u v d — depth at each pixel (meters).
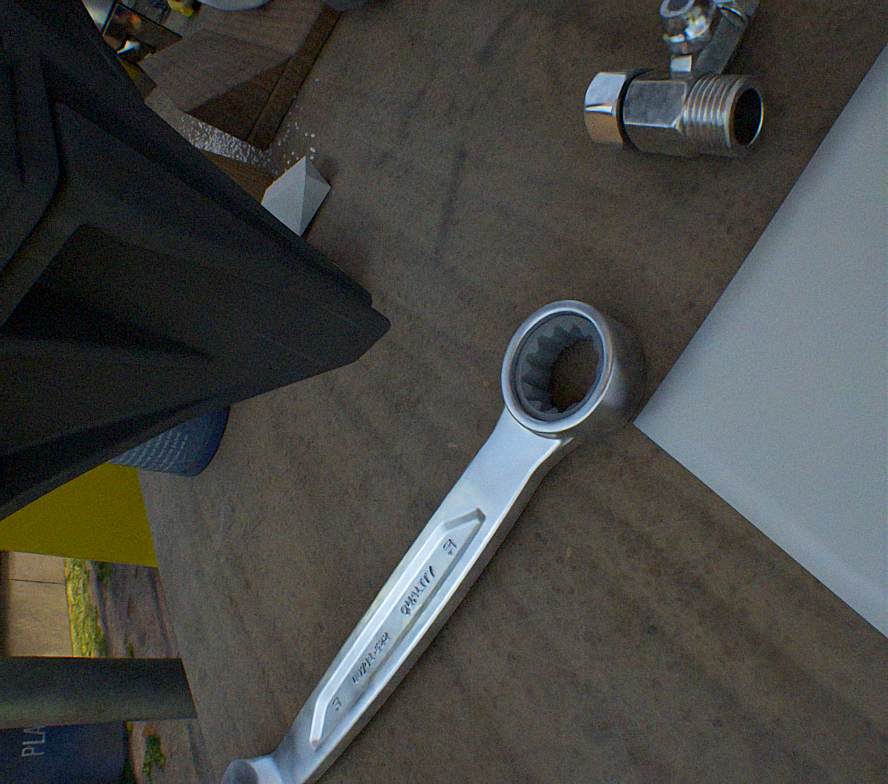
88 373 0.096
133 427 0.106
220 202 0.104
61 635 3.094
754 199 0.153
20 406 0.093
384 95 0.311
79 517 1.845
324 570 0.249
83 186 0.058
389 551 0.223
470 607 0.190
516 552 0.183
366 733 0.208
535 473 0.172
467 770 0.174
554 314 0.173
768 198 0.150
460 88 0.263
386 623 0.201
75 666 0.346
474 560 0.178
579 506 0.171
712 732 0.129
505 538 0.187
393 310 0.257
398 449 0.233
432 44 0.290
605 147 0.195
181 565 0.351
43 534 1.773
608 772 0.143
